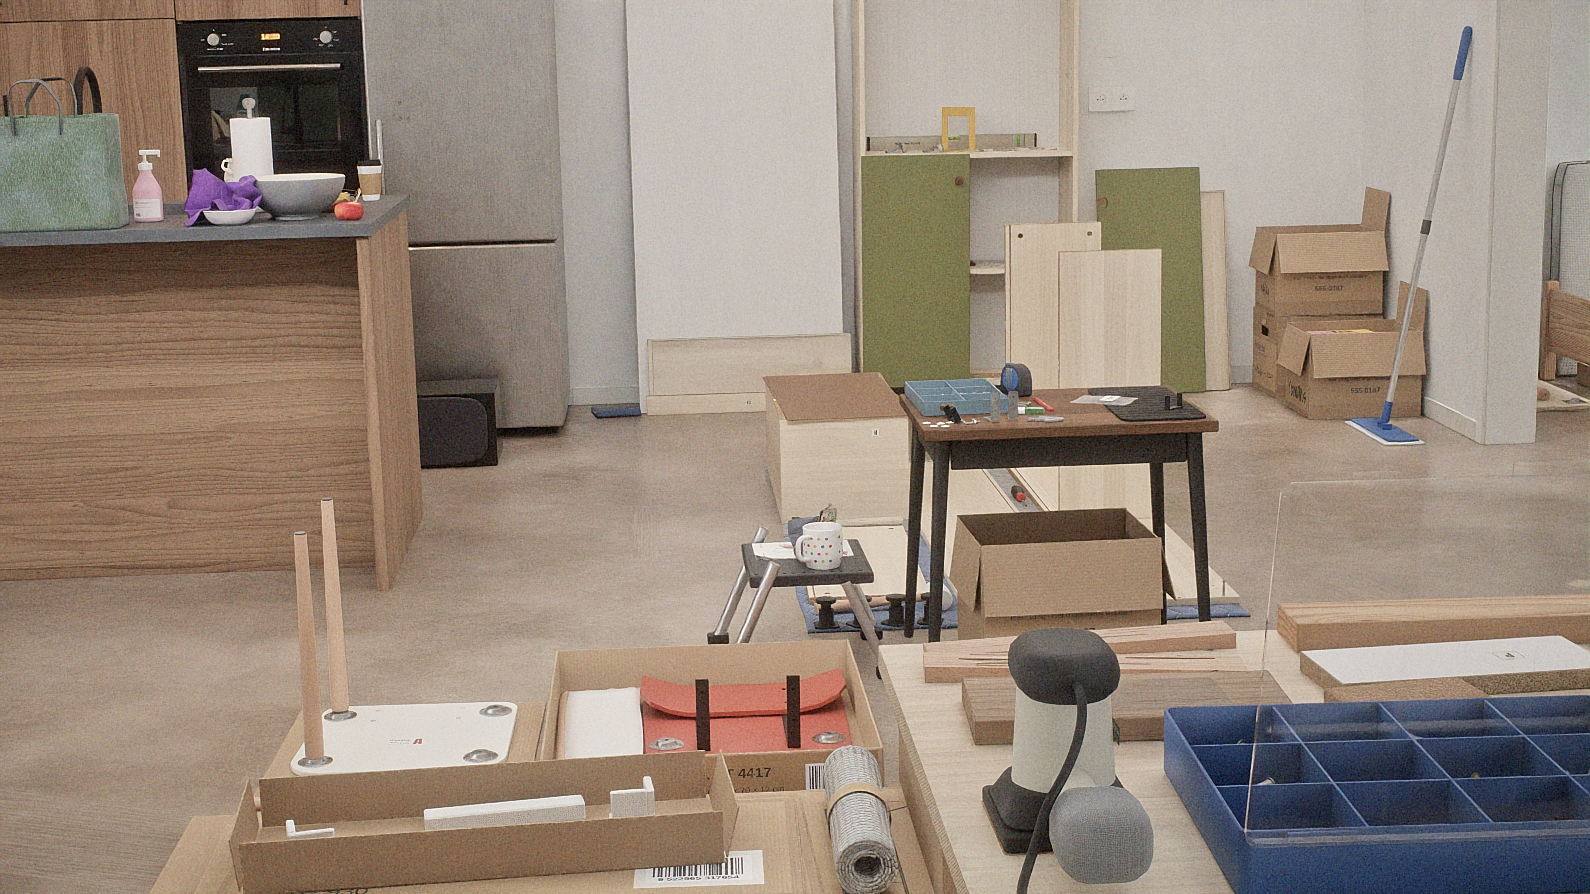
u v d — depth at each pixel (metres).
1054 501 6.253
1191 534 5.927
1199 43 8.047
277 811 3.675
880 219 7.768
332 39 7.293
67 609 5.433
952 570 4.904
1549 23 6.795
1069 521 4.939
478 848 3.423
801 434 6.097
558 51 7.917
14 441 5.669
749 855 3.516
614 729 4.303
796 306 7.957
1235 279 8.216
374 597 5.477
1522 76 6.815
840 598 5.289
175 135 7.320
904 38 7.948
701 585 5.518
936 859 3.343
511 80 7.279
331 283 5.642
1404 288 7.690
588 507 6.431
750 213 7.932
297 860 3.390
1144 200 8.076
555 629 5.150
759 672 4.610
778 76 7.915
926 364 7.873
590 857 3.451
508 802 3.682
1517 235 6.906
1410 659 1.923
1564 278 8.162
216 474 5.715
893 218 7.770
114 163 5.424
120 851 3.822
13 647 5.108
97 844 3.857
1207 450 7.041
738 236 7.934
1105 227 8.069
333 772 4.155
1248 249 8.198
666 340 7.919
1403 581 5.396
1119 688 1.853
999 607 4.628
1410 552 5.678
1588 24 8.119
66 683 4.816
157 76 7.282
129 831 3.916
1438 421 7.407
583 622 5.205
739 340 7.933
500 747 4.272
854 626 5.080
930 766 1.734
